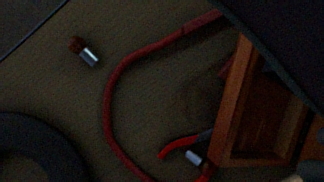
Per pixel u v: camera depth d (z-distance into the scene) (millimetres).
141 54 286
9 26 1295
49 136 315
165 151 310
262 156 265
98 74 314
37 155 319
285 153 270
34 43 320
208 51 286
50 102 333
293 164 296
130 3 290
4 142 323
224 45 282
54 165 316
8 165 364
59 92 328
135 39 298
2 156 363
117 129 325
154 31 292
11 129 317
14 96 341
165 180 328
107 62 309
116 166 336
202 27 274
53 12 307
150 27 292
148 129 318
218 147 240
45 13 1249
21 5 1261
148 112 313
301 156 269
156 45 279
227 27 278
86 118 329
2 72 336
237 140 262
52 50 318
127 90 312
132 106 315
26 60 327
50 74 325
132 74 307
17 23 1284
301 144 290
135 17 292
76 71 318
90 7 299
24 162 359
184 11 282
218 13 258
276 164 269
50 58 321
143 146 324
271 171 302
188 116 306
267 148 283
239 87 221
